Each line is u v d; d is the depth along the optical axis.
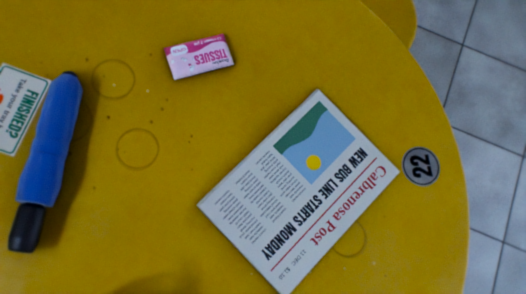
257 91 0.911
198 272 0.824
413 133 0.941
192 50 0.887
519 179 1.794
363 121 0.931
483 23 1.915
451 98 1.824
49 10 0.883
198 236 0.837
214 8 0.934
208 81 0.900
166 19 0.914
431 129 0.949
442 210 0.916
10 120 0.831
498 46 1.902
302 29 0.953
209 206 0.842
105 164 0.839
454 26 1.893
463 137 1.797
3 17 0.868
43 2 0.884
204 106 0.889
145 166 0.849
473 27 1.904
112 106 0.863
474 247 1.711
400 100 0.952
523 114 1.854
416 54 1.842
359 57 0.959
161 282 0.812
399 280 0.875
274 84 0.919
